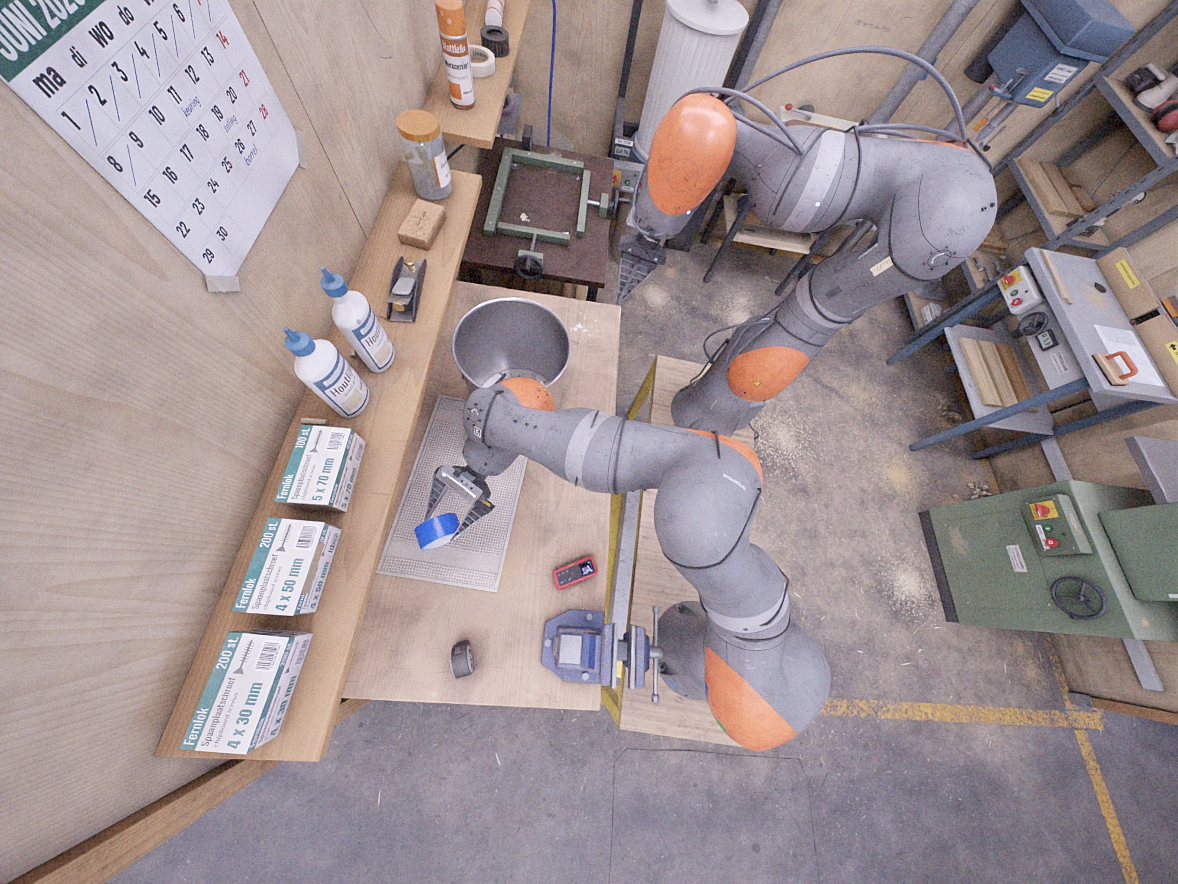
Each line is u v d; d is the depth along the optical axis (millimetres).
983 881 1623
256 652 481
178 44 406
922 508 2268
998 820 1716
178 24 404
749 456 543
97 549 390
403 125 767
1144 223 1913
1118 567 1480
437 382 1156
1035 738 1869
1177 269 1792
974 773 1774
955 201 522
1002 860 1661
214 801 559
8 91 294
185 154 426
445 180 865
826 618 1947
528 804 1511
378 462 649
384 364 698
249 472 576
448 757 1531
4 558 322
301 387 669
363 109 754
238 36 472
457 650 845
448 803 1479
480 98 1059
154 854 1323
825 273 712
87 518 378
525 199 1559
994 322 2504
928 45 1704
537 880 1433
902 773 1733
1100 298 1784
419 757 1519
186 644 504
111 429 389
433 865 1409
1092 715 1949
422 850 1420
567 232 1522
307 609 534
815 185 558
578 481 611
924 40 1838
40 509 342
